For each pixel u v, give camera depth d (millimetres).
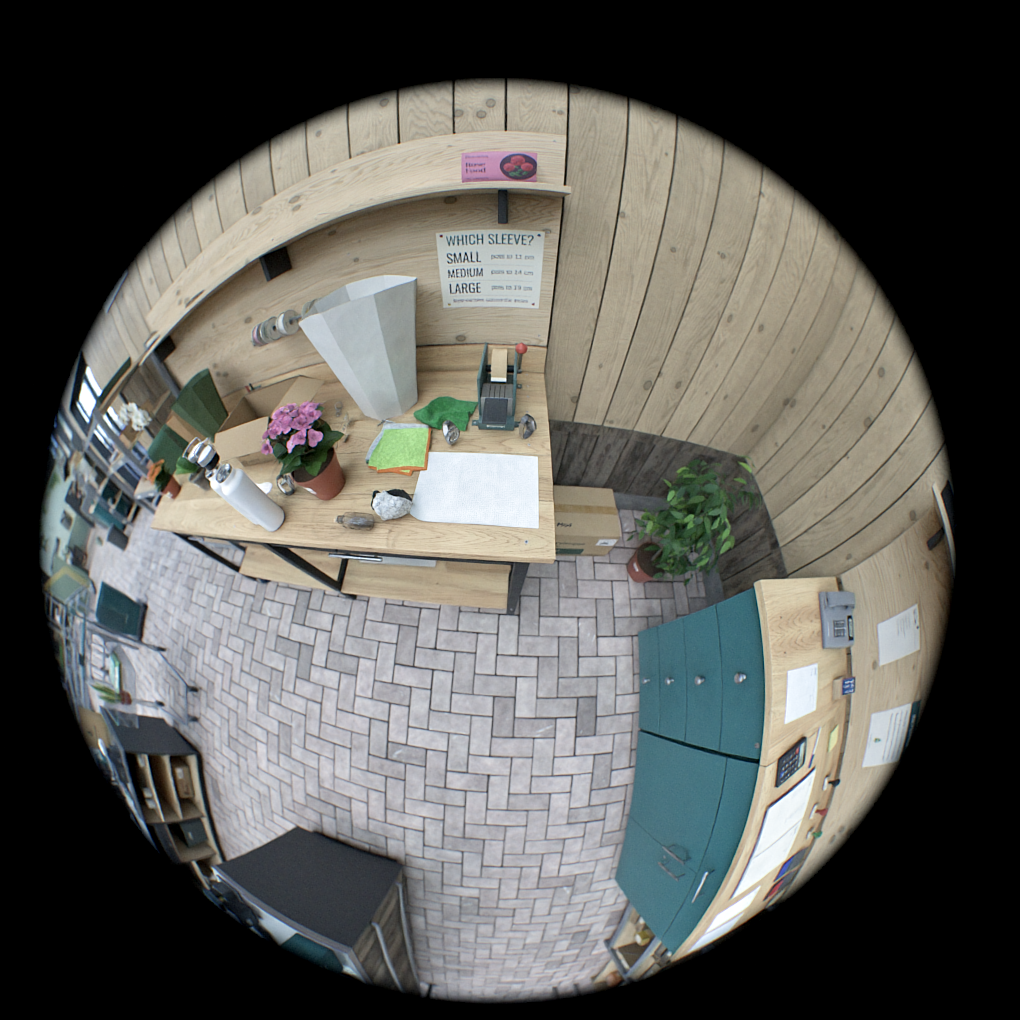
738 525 1167
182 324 373
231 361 677
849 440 390
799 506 728
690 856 346
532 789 1009
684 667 834
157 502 1196
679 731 750
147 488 744
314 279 499
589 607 1418
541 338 764
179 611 1284
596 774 1029
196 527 611
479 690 1239
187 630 1229
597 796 969
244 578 1457
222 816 575
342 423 771
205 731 911
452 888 679
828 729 278
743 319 494
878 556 282
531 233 440
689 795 543
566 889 661
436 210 369
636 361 798
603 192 284
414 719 1165
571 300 638
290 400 594
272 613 1364
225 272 305
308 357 779
